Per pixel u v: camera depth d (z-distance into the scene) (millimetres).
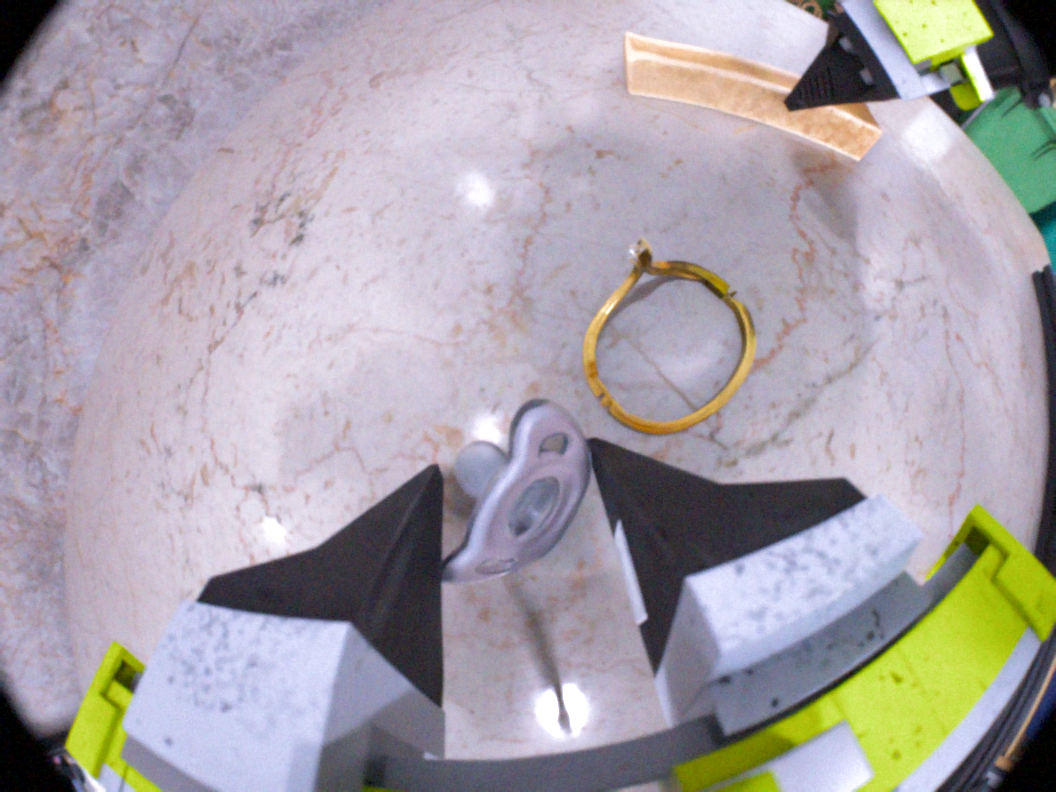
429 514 80
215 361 119
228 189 142
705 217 120
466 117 137
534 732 86
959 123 438
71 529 104
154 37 58
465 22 164
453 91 143
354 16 175
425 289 118
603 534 100
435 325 115
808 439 101
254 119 158
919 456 95
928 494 91
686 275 113
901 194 123
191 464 110
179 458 111
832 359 106
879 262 114
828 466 99
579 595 96
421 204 126
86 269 101
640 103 135
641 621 59
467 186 127
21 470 66
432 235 123
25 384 69
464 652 93
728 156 127
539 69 144
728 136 130
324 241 126
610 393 108
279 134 149
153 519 105
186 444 112
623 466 75
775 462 101
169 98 99
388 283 120
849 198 122
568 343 112
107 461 113
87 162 69
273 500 106
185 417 115
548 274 117
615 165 126
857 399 103
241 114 158
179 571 100
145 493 108
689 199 122
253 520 104
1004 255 113
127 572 99
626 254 117
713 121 132
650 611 53
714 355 109
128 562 100
